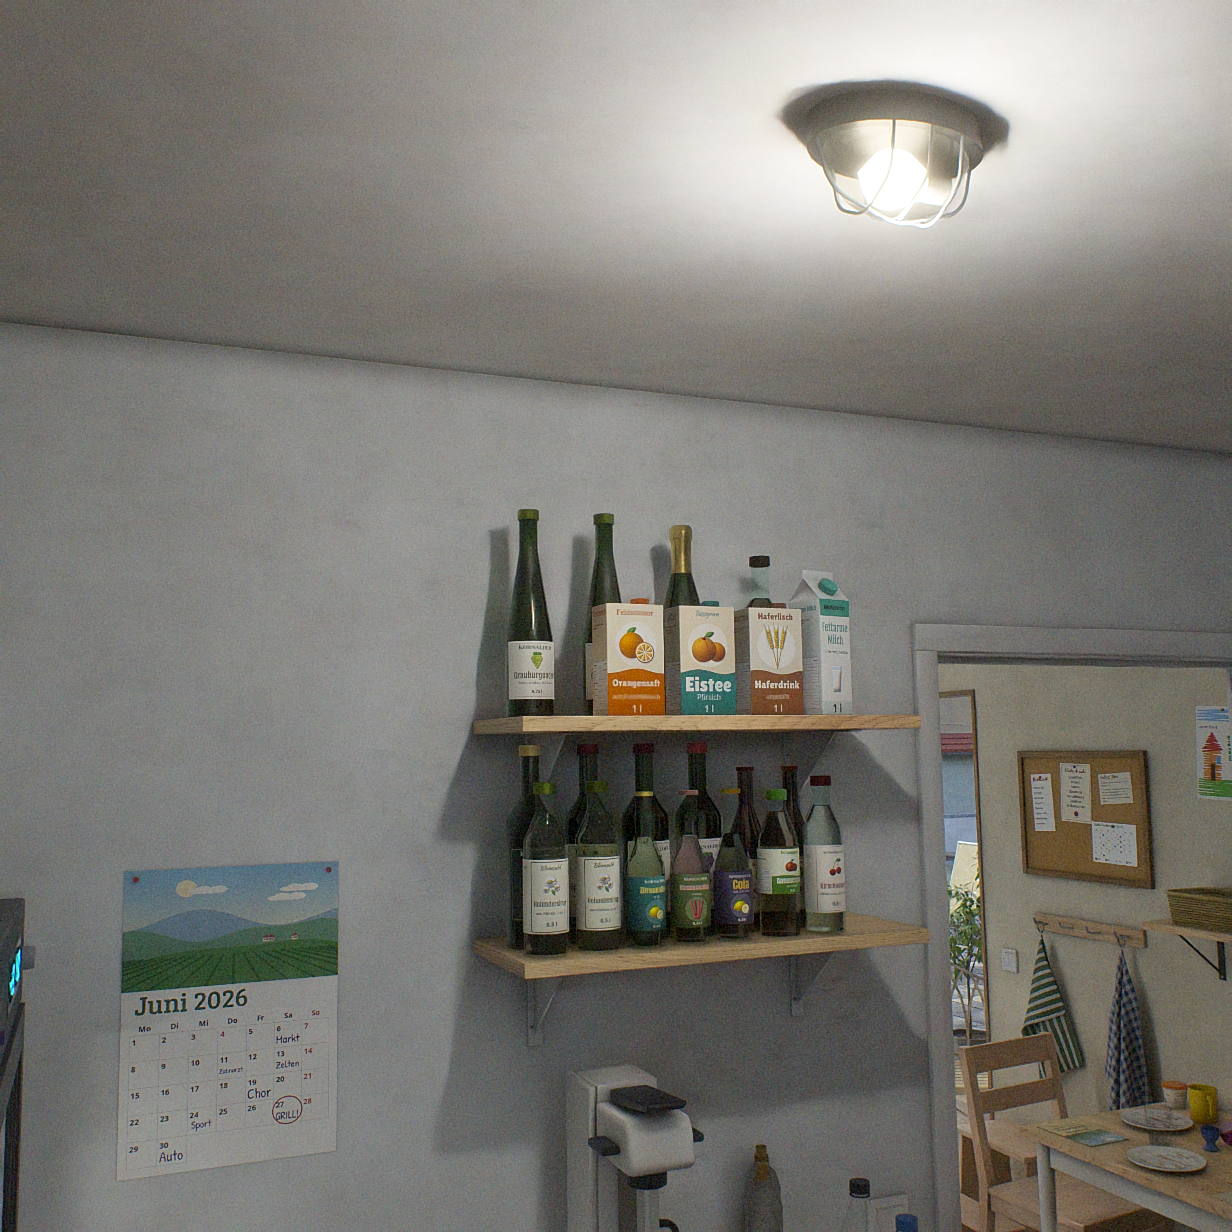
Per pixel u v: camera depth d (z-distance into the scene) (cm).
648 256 155.3
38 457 175.1
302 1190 178.9
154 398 182.1
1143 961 414.1
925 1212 219.1
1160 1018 406.9
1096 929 431.8
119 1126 170.3
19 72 111.5
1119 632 249.0
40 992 168.4
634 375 204.7
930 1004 222.7
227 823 180.0
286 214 141.6
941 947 224.7
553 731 174.8
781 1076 210.8
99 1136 169.4
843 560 226.4
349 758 187.9
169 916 175.6
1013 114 121.6
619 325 180.5
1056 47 110.0
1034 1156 425.4
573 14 104.0
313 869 183.9
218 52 108.8
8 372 174.7
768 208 142.0
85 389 178.5
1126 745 423.4
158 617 179.2
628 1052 200.5
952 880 1082.7
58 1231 166.3
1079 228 148.8
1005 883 477.6
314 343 186.3
